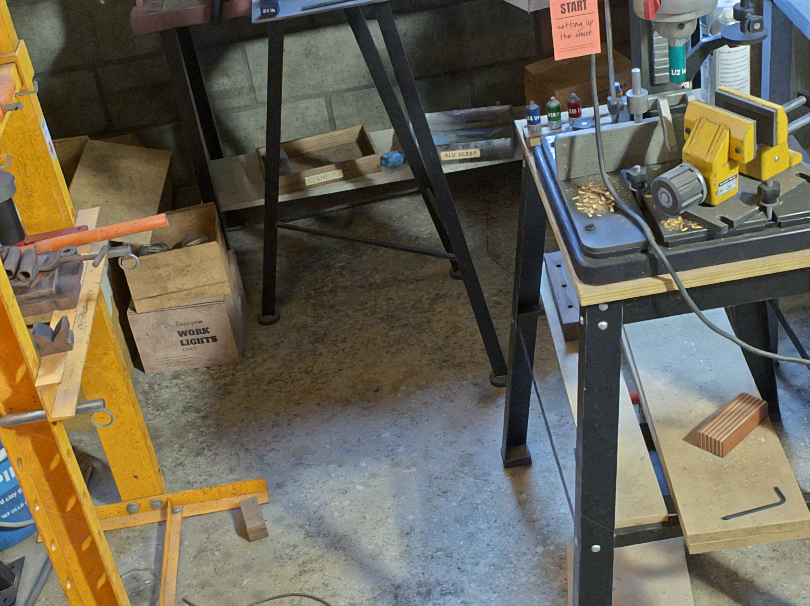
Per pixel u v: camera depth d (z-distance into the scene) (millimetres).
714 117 1737
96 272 2350
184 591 2536
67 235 2296
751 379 2127
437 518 2602
